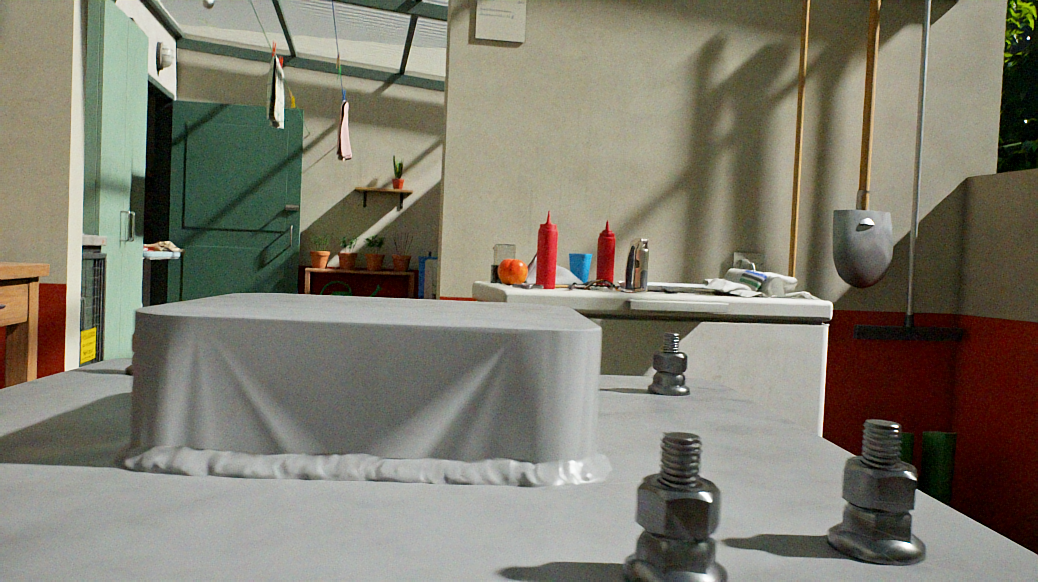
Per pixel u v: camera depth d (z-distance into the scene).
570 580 0.216
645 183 2.717
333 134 6.511
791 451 0.380
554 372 0.309
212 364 0.303
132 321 3.921
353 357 0.305
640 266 2.170
